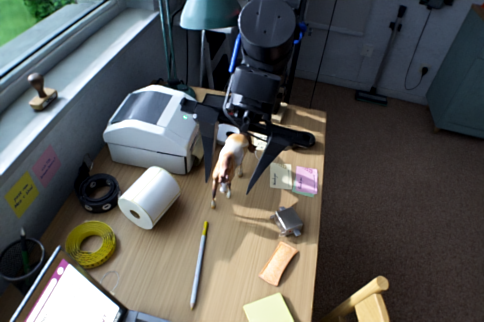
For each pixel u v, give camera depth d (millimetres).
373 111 2364
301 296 639
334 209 1725
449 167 2034
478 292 1451
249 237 722
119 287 617
